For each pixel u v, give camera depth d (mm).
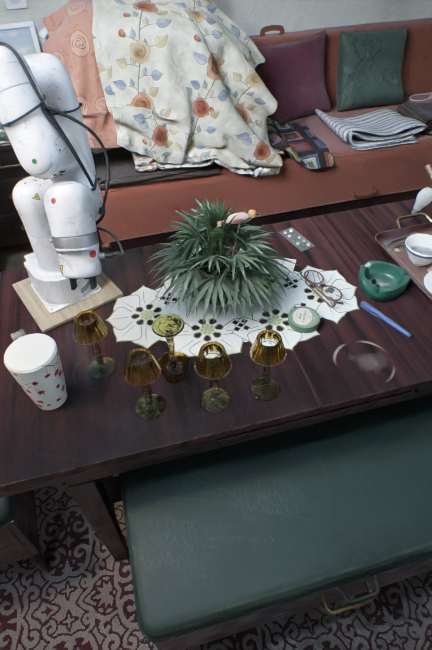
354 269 1128
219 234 938
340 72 2146
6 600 1169
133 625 1122
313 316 990
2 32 1891
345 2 2156
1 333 1011
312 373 906
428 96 2340
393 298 1042
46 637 1109
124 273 1145
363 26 2146
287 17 2138
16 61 692
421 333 972
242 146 1706
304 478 936
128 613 1141
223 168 1859
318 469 949
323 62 2104
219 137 1690
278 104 2086
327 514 884
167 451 825
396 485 919
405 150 1983
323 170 1946
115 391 891
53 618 1138
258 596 796
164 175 1773
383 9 2219
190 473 953
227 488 927
